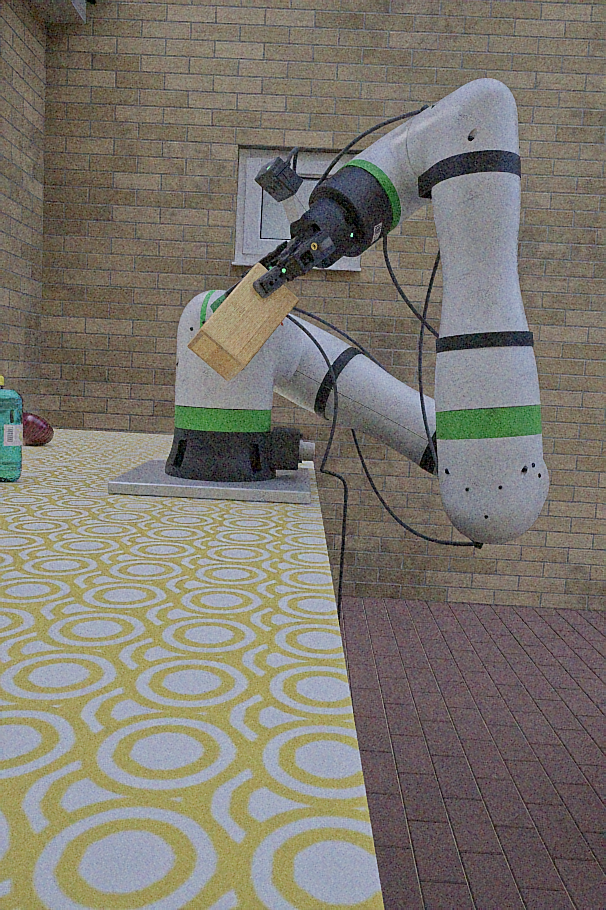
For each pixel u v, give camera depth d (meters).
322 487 3.400
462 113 0.798
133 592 0.490
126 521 0.723
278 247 0.876
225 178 3.278
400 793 1.805
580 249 3.266
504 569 3.413
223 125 3.257
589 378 3.319
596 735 2.160
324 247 0.817
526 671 2.630
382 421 1.051
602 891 1.478
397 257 3.291
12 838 0.228
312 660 0.387
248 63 3.228
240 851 0.228
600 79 3.195
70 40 3.240
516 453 0.802
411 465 3.379
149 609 0.457
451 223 0.820
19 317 3.120
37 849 0.223
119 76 3.249
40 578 0.512
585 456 3.353
